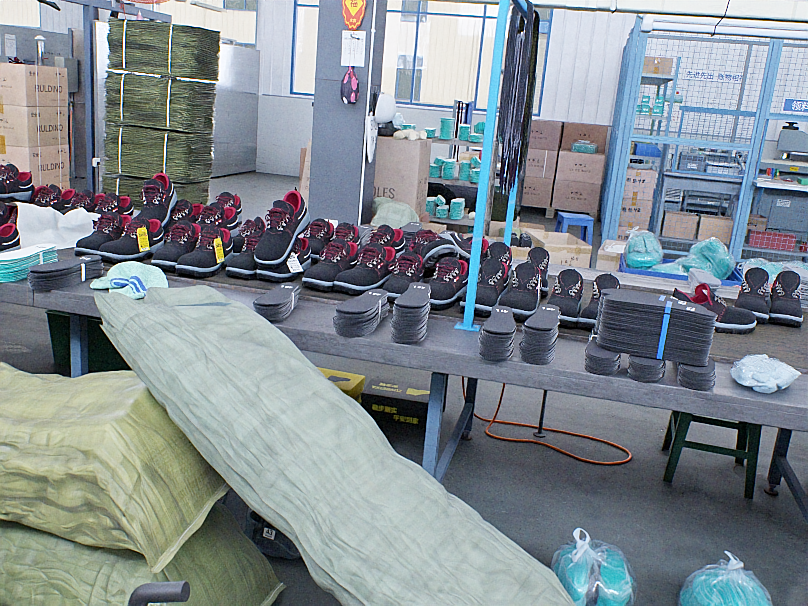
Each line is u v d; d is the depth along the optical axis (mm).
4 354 3823
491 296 2392
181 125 6890
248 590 2026
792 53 10433
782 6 2388
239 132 11817
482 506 2781
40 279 2272
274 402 1732
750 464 2993
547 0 2542
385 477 1720
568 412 3713
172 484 1756
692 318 1901
